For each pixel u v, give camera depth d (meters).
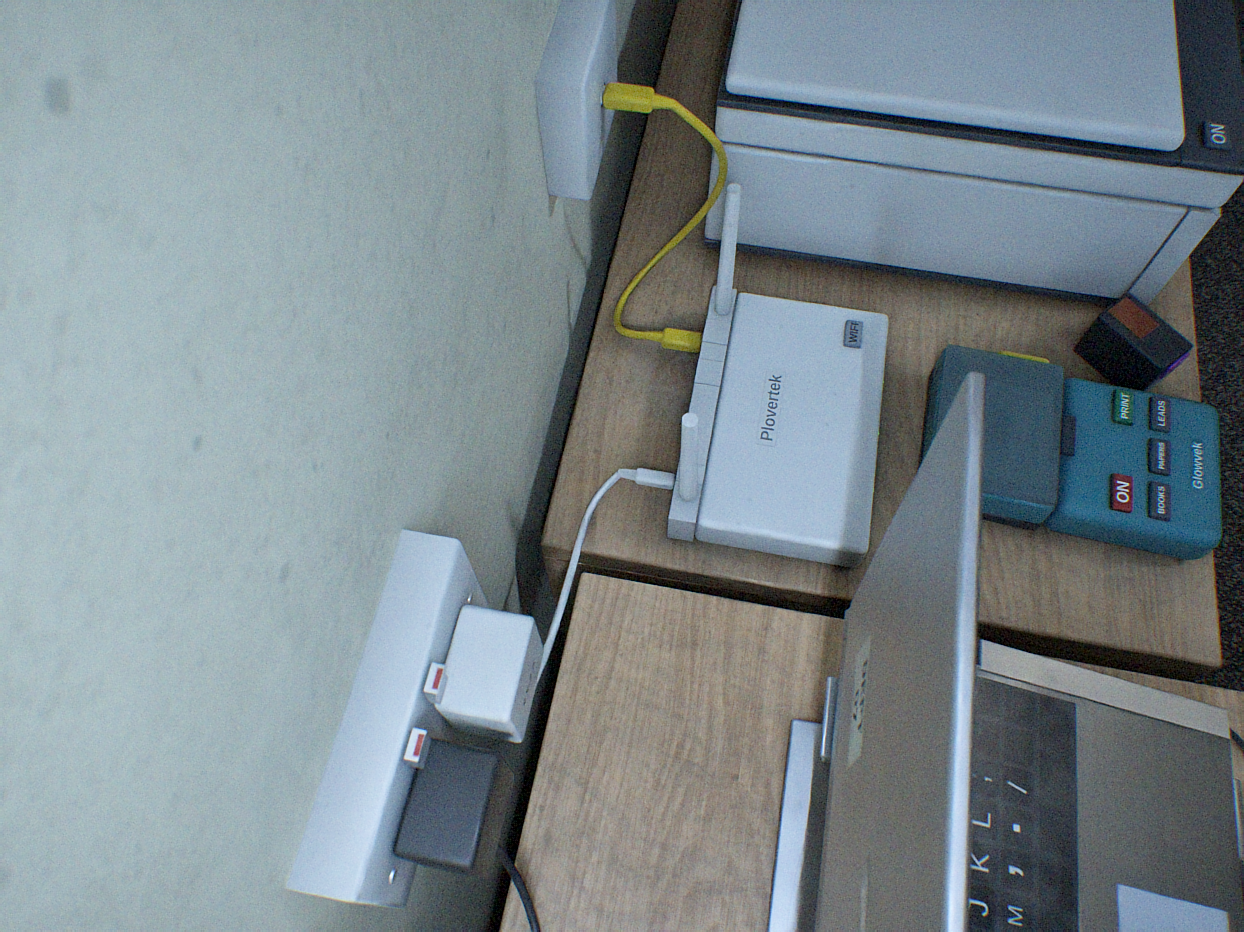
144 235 0.207
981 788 0.457
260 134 0.247
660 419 0.693
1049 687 0.489
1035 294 0.733
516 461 0.624
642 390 0.704
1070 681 0.494
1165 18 0.631
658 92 0.839
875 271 0.750
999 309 0.733
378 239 0.335
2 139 0.165
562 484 0.671
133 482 0.218
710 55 0.859
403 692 0.383
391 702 0.382
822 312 0.690
